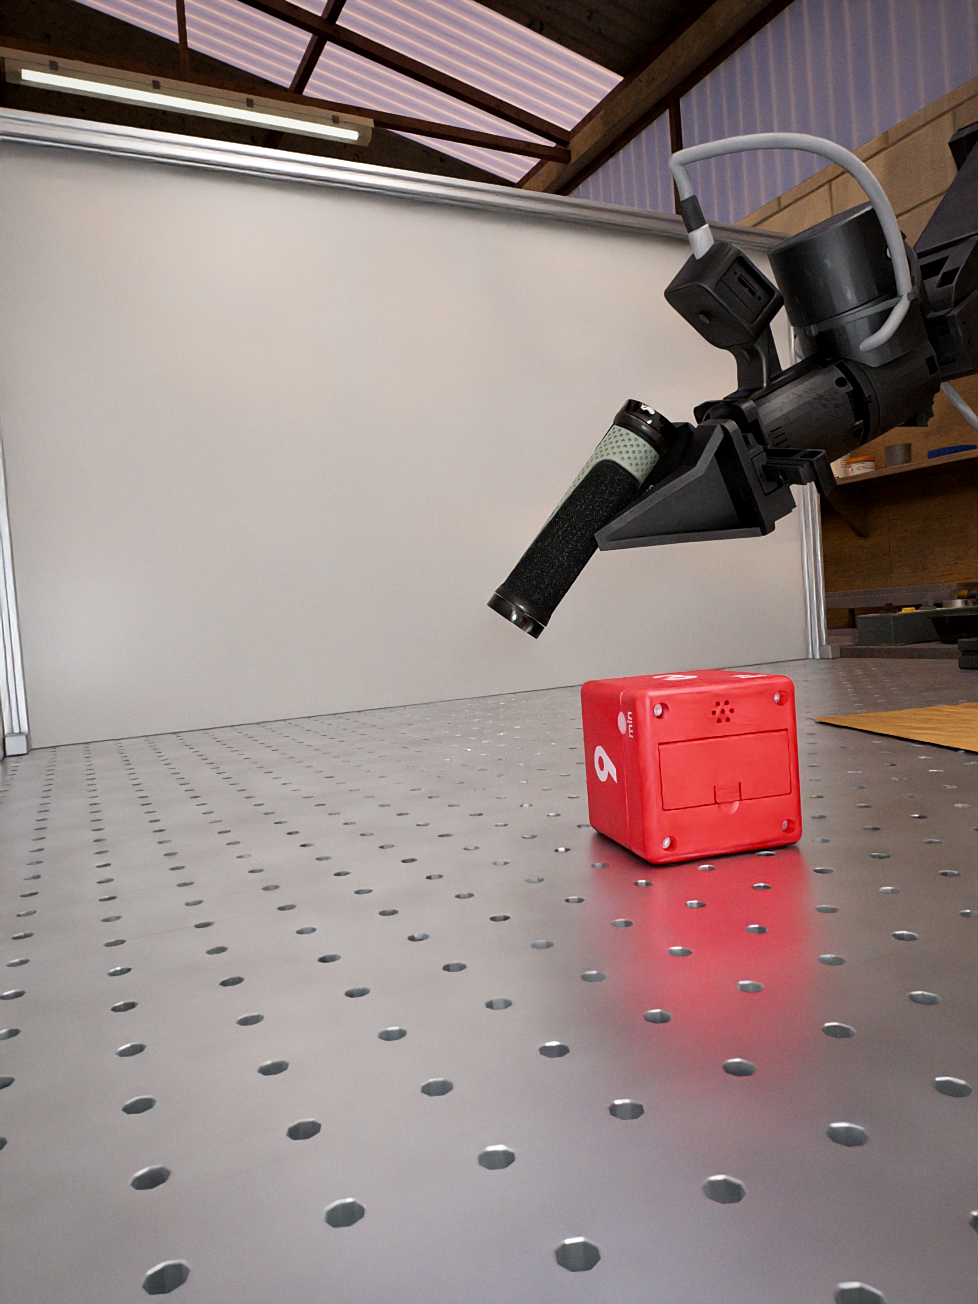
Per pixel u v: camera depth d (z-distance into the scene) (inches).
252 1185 5.45
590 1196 5.12
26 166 30.20
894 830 12.36
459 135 137.88
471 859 12.51
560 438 39.50
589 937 9.20
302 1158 5.69
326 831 14.90
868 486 98.73
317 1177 5.48
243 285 33.42
